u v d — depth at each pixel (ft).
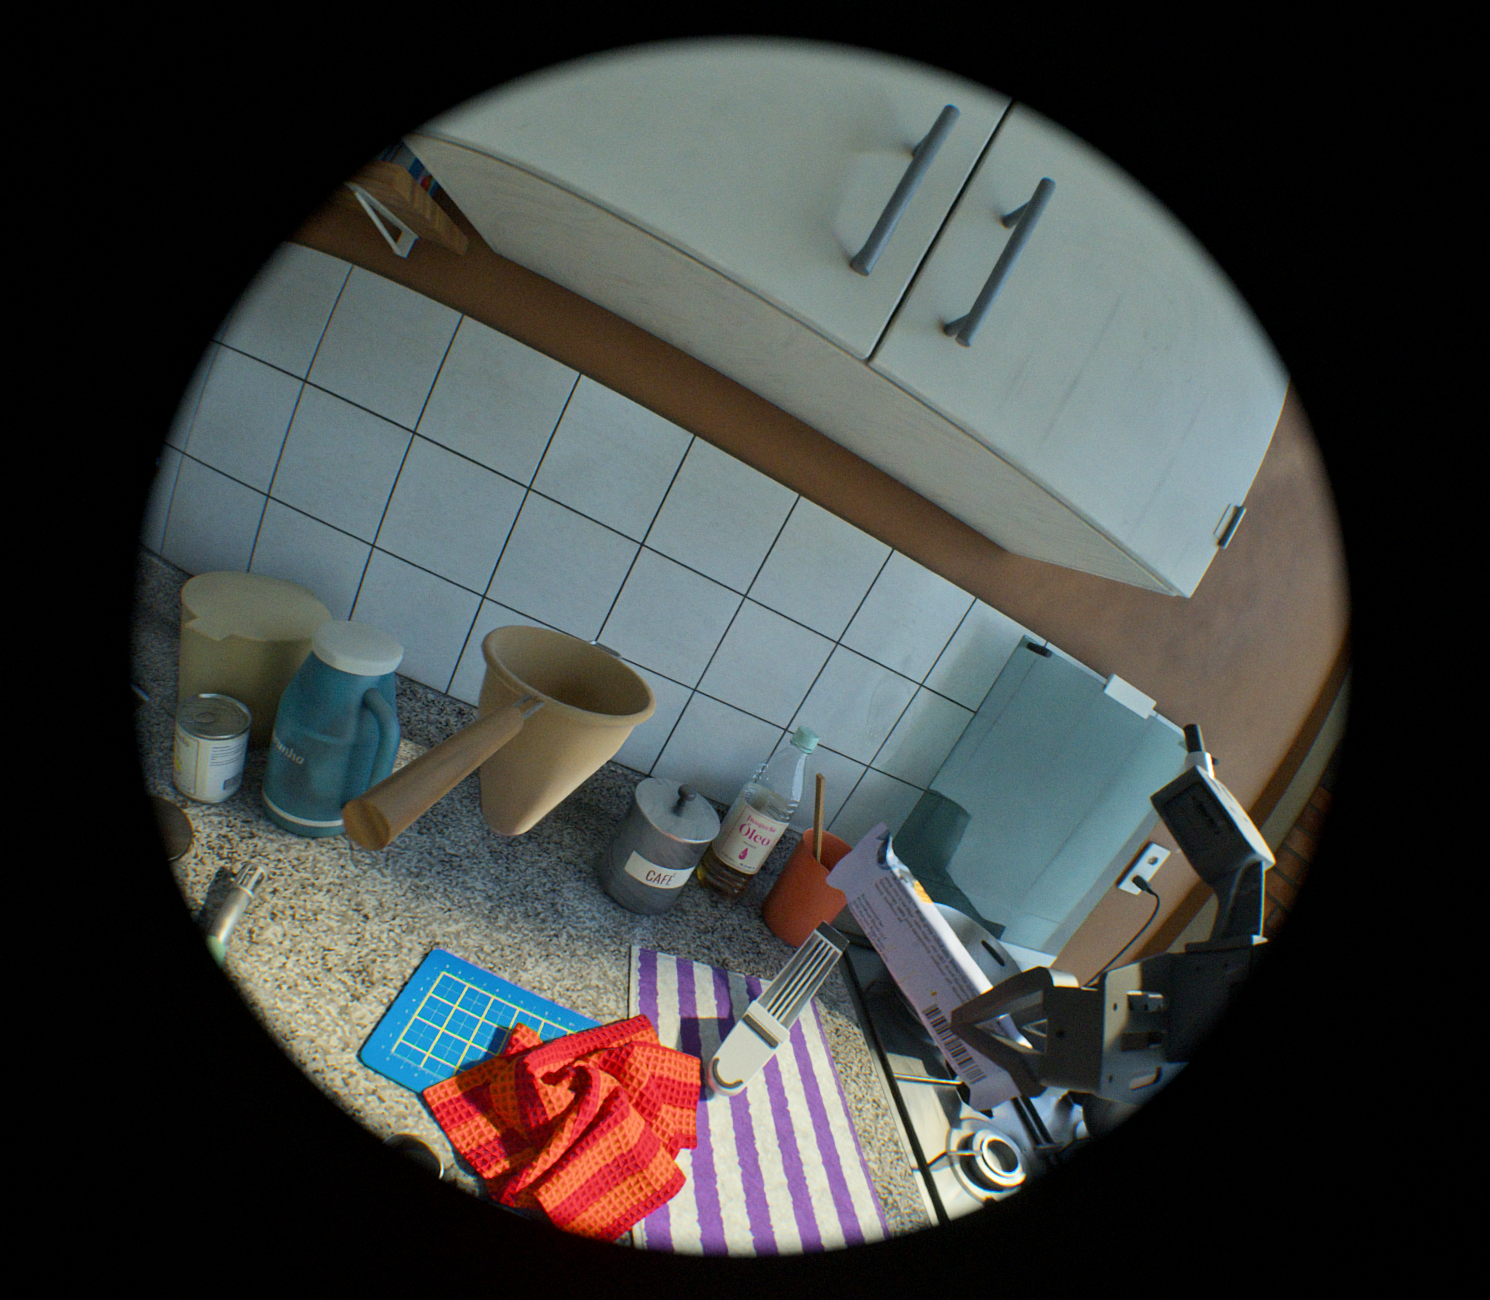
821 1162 1.426
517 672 1.119
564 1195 0.997
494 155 0.992
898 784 2.775
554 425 2.043
